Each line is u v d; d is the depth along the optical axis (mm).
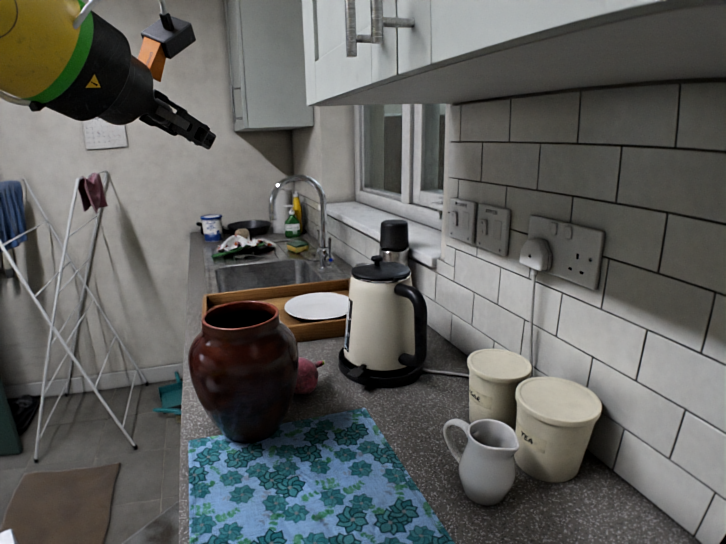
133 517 1613
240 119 1907
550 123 636
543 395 592
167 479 1819
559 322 665
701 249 433
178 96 2243
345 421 743
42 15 300
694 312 447
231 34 2074
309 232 2233
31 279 2296
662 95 454
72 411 2325
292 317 1173
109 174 2260
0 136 2079
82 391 2511
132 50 2131
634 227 518
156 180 2325
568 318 646
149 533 1537
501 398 656
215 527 537
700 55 287
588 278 590
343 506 564
